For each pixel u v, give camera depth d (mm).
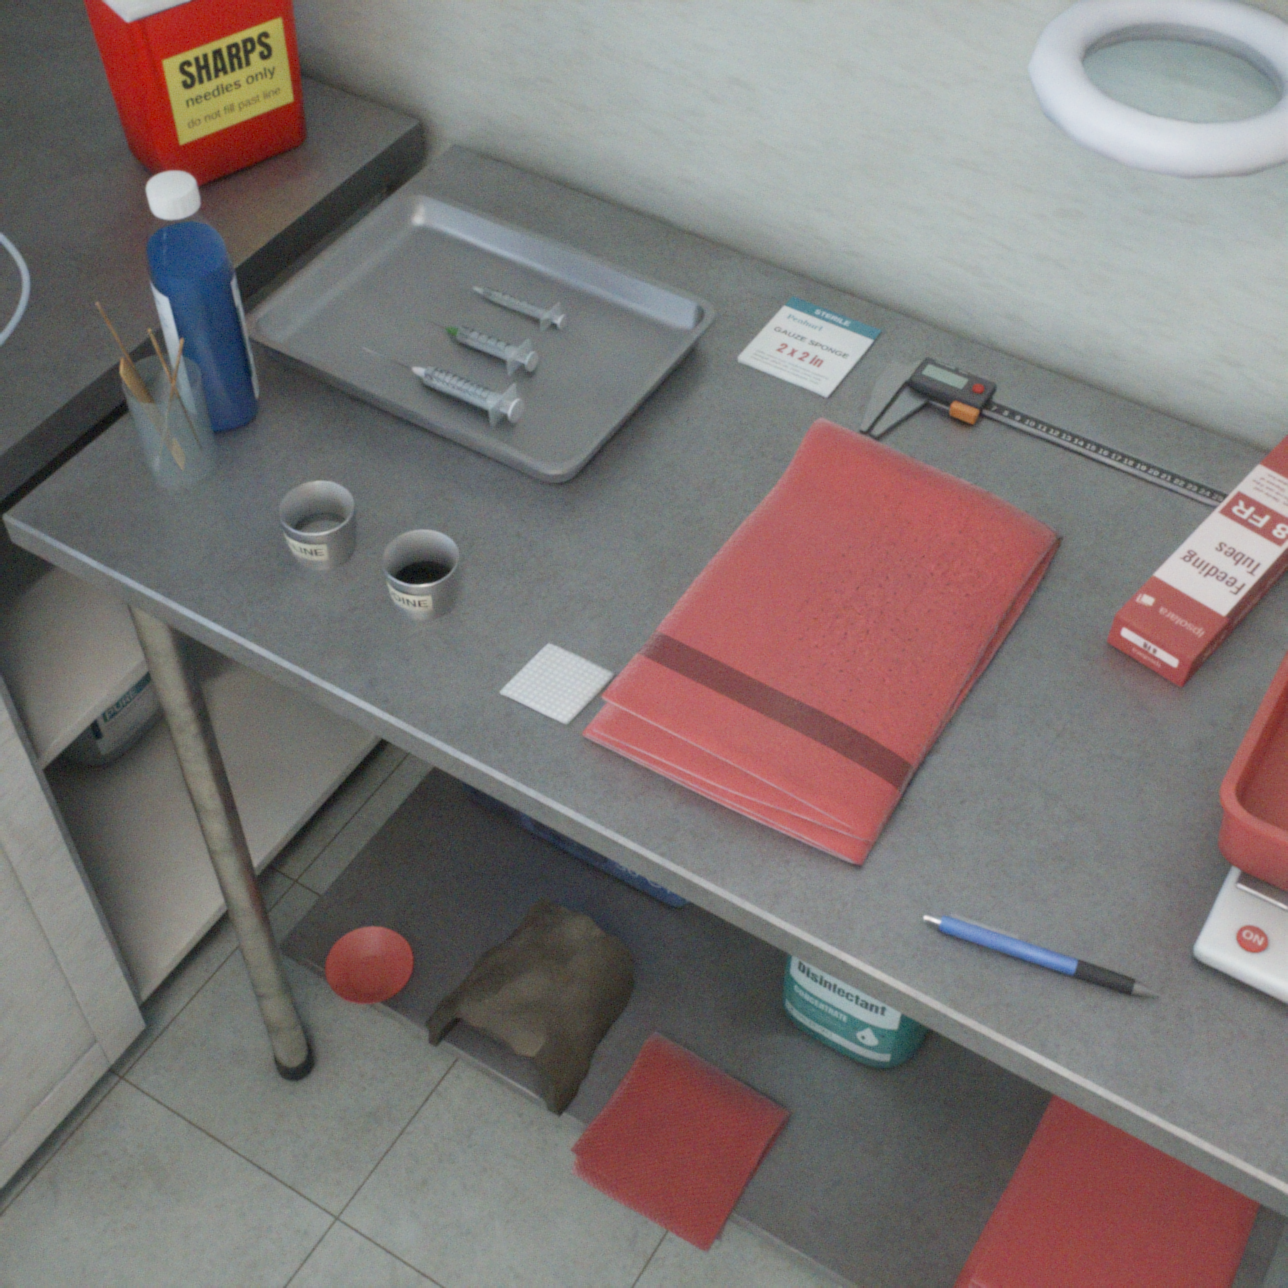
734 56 1370
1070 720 1149
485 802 1902
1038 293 1363
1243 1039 999
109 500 1273
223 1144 1897
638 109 1458
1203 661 1174
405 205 1471
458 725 1141
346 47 1597
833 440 1262
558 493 1282
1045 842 1086
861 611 1181
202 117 1460
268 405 1342
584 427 1323
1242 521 1224
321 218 1511
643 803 1102
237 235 1465
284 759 2091
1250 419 1334
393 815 1917
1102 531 1263
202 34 1410
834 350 1385
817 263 1464
